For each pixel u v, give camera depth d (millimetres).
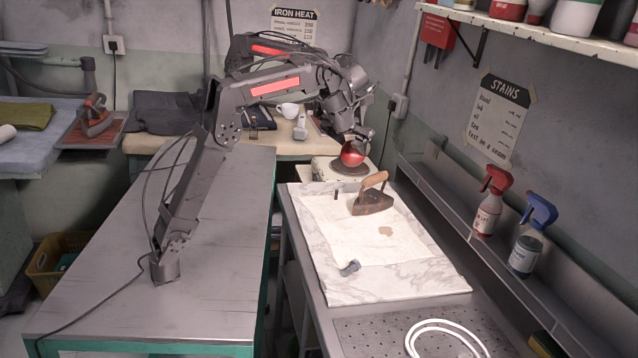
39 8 1793
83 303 804
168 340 759
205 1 1891
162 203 848
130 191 1185
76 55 1918
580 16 688
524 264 900
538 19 839
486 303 962
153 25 1937
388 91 1773
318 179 1591
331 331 833
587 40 670
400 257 1060
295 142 1793
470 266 1083
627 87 759
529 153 996
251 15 2022
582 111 852
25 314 1852
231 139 785
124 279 874
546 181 947
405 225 1201
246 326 801
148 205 1133
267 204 1211
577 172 867
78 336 741
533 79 979
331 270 983
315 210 1216
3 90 1915
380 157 1872
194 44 2023
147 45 1973
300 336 1216
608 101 796
